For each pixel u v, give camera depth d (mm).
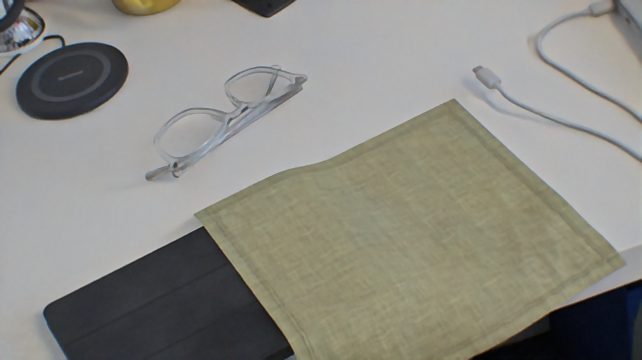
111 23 1306
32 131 1212
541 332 1942
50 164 1175
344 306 983
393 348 979
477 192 1059
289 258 1026
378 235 1036
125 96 1223
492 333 981
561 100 1118
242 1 1285
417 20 1225
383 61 1193
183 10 1300
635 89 1111
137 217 1109
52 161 1178
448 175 1078
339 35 1230
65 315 1027
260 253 1035
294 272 1015
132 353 989
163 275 1039
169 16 1297
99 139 1187
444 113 1130
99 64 1248
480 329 981
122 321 1013
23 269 1090
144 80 1234
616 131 1081
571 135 1087
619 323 1600
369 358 979
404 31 1217
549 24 1189
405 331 979
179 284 1029
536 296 982
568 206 1029
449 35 1202
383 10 1244
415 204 1062
